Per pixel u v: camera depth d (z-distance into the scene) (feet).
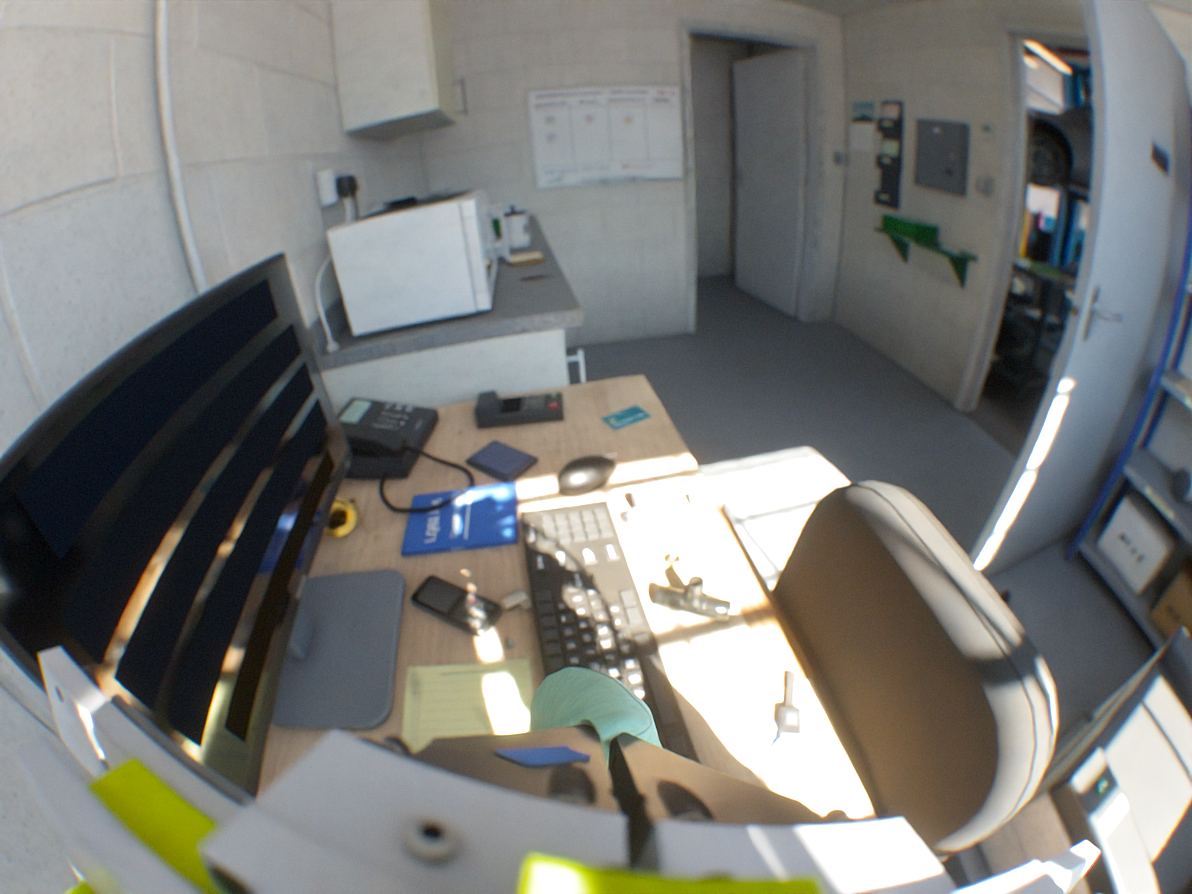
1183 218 1.665
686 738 1.299
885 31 5.546
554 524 2.153
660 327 10.170
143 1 0.642
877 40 5.875
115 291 1.076
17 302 0.580
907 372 8.336
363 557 2.103
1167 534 2.494
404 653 1.658
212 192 1.684
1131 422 3.250
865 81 6.789
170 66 1.049
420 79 3.380
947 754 0.790
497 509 2.299
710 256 13.972
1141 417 2.701
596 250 8.989
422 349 3.149
